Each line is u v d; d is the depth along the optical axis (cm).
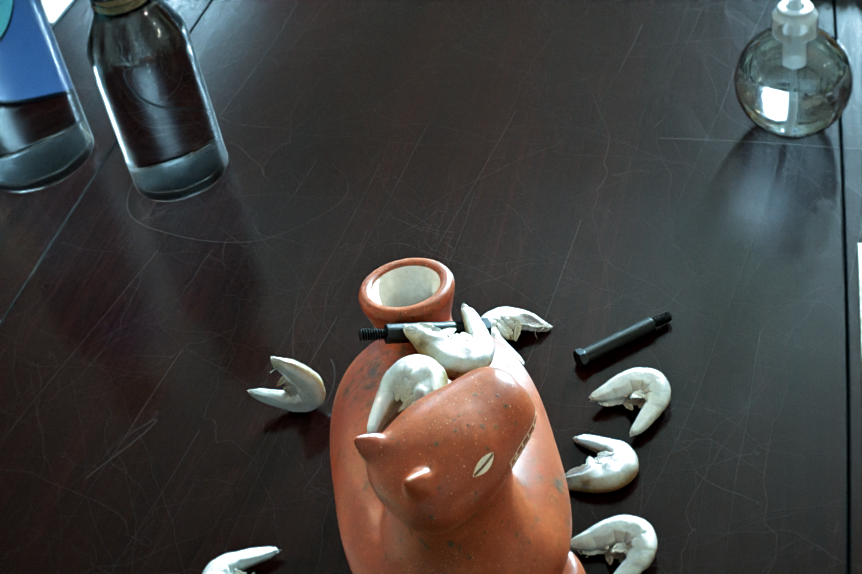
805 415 67.6
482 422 48.0
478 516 49.6
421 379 55.2
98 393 77.6
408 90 97.6
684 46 96.4
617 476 65.3
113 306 83.7
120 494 71.1
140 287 84.7
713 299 75.4
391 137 93.2
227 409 74.9
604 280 78.2
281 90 100.5
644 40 97.9
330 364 76.4
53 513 70.7
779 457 65.8
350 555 55.4
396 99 96.9
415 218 85.6
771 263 76.9
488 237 82.9
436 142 91.8
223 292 83.0
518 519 52.2
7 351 81.9
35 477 73.0
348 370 62.9
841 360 70.1
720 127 88.0
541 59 98.0
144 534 68.6
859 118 86.4
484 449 47.6
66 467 73.3
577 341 74.6
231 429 73.6
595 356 72.5
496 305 78.0
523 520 52.5
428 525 47.6
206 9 113.3
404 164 90.4
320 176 90.9
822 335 71.8
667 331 74.0
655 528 63.8
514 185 86.6
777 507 63.5
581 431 69.4
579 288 78.0
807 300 74.1
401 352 60.9
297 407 73.1
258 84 101.8
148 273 85.7
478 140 91.2
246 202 90.0
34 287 86.6
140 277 85.5
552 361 73.7
